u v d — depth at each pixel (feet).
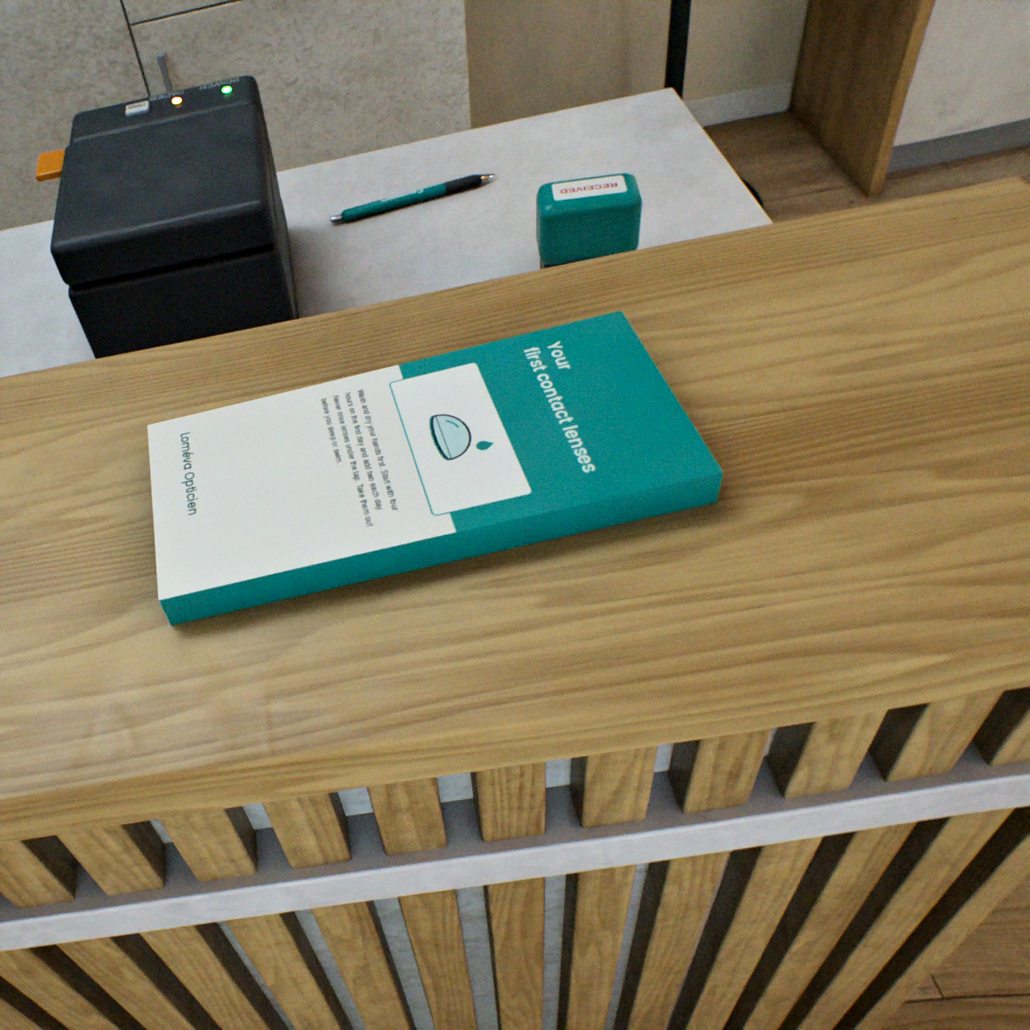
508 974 2.022
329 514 1.247
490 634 1.150
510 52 7.553
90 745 1.157
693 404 1.324
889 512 1.155
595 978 2.082
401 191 2.788
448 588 1.204
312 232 2.742
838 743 1.373
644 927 1.963
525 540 1.217
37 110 6.202
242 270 2.134
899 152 7.105
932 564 1.099
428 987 2.051
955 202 1.491
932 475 1.177
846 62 6.998
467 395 1.340
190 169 2.170
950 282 1.381
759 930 1.932
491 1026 2.559
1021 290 1.345
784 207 7.185
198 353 1.606
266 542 1.236
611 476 1.200
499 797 1.429
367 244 2.653
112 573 1.327
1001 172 6.984
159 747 1.137
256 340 1.599
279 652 1.190
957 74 6.512
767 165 7.556
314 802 1.406
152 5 5.786
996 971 3.859
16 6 5.739
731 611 1.111
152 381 1.581
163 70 5.925
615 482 1.192
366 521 1.227
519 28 7.423
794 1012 2.535
